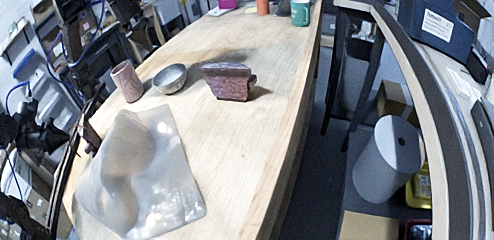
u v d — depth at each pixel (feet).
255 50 1.797
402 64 0.949
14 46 1.600
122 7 0.862
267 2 2.426
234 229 0.757
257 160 0.985
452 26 0.668
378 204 2.185
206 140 1.130
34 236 0.394
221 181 0.933
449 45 0.800
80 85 1.531
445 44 0.831
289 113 0.772
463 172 0.263
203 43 2.153
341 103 3.470
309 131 4.245
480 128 0.348
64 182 1.000
